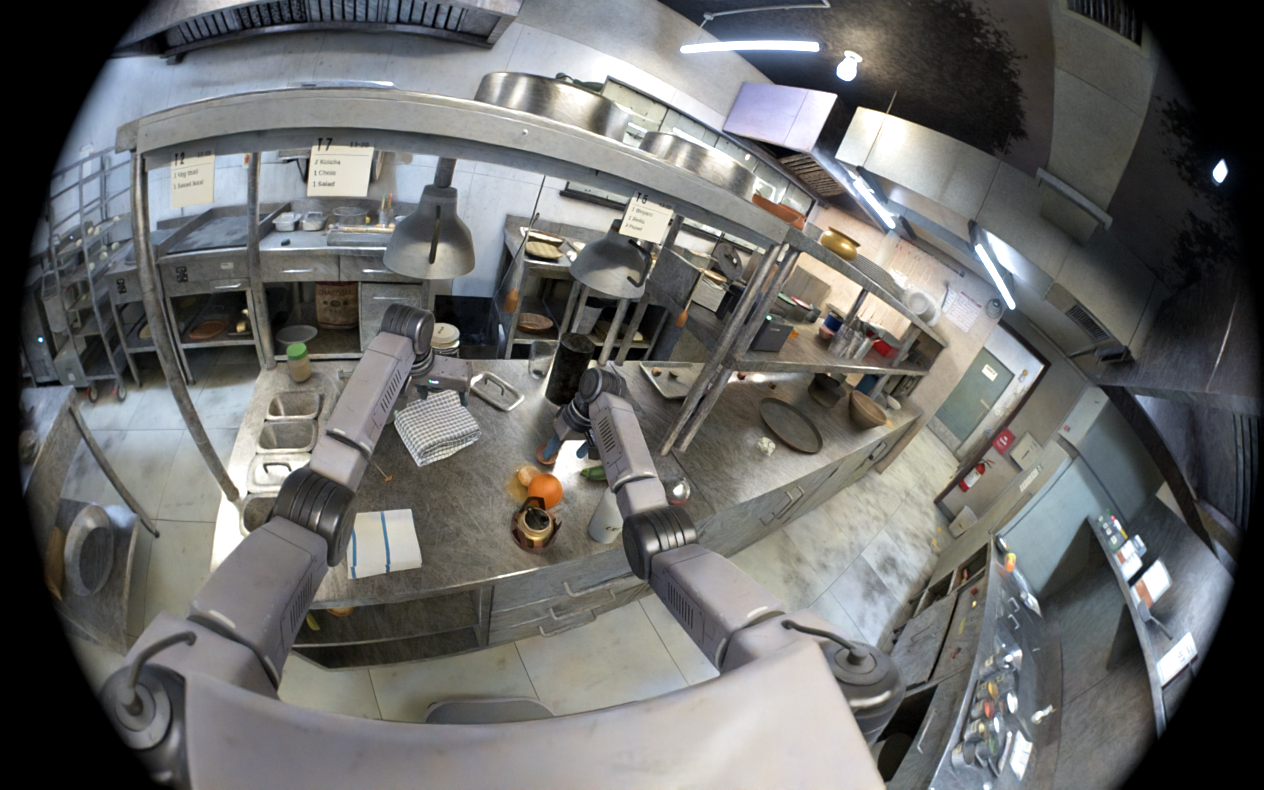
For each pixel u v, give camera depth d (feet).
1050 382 6.961
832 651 0.644
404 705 2.382
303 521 0.796
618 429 1.902
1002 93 2.183
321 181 0.787
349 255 4.399
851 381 8.078
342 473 1.023
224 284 3.073
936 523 9.714
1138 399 1.525
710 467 3.523
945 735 1.436
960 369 8.469
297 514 0.790
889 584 6.613
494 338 7.477
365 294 5.009
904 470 12.054
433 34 3.684
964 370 8.352
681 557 1.317
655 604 4.835
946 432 17.665
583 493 2.703
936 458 15.066
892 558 7.437
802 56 5.325
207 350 3.963
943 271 8.645
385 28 3.076
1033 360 12.393
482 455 2.596
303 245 3.837
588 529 2.426
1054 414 6.810
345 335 5.724
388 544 1.693
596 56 5.708
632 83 6.513
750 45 4.225
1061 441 4.544
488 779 0.197
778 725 0.334
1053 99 1.322
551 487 2.339
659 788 0.238
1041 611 3.134
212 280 2.858
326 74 3.185
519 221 7.699
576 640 3.982
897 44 3.017
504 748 0.235
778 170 10.136
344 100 0.623
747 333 2.805
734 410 4.627
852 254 3.048
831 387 5.880
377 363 1.302
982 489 9.194
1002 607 3.020
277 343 4.645
